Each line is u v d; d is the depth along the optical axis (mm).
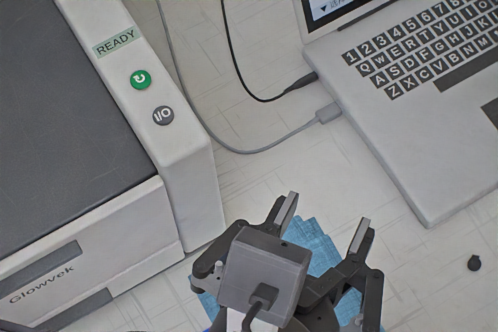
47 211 903
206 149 901
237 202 1103
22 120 939
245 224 778
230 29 1185
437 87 1113
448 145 1087
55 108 942
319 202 1097
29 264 898
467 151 1083
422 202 1064
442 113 1102
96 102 941
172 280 1074
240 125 1137
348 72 1127
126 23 942
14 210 905
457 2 1152
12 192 912
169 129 898
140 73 917
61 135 931
